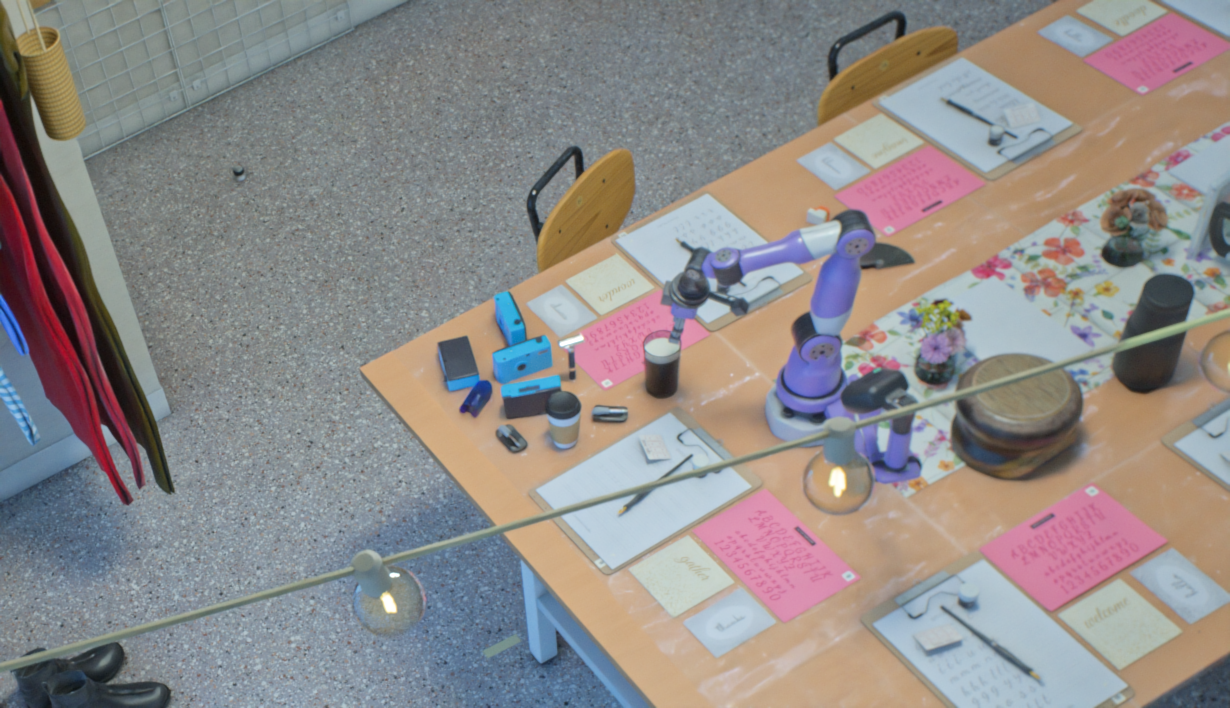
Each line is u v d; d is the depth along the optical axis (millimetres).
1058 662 2558
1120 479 2757
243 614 3883
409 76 5091
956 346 2871
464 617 3756
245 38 5150
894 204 3268
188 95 5182
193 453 4246
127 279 4733
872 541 2773
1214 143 3201
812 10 4920
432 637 3738
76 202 3766
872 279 3153
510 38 5116
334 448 4163
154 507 4152
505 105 4910
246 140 5042
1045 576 2664
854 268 2662
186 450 4257
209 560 4008
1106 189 3186
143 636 3898
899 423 2379
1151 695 2499
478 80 5012
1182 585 2607
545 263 3413
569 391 3118
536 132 4803
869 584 2720
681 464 2941
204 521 4091
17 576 4093
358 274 4560
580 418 2982
